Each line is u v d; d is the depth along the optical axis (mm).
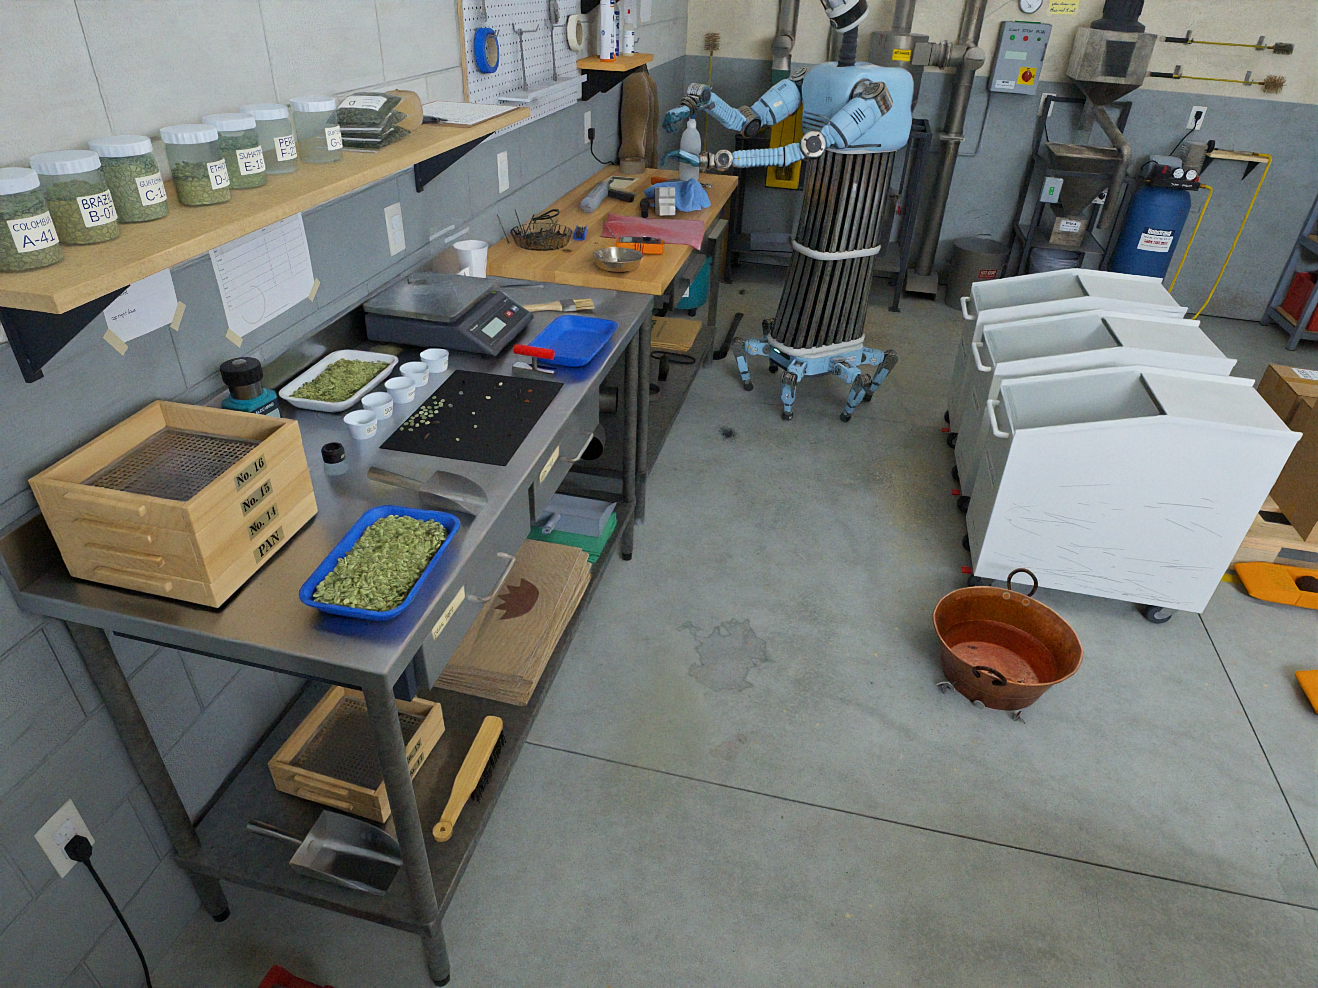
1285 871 1851
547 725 2138
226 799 1644
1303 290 4622
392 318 1871
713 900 1754
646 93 3680
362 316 1911
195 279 1417
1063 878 1823
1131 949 1691
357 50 1759
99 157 1070
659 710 2196
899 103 3061
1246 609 2640
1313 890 1813
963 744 2136
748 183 5201
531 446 1555
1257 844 1909
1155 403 2487
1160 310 2929
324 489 1406
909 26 4243
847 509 3042
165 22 1264
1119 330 2735
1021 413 2602
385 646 1096
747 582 2663
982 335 2967
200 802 1645
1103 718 2227
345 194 1804
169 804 1455
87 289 916
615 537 2445
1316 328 4502
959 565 2782
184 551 1090
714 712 2197
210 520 1092
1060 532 2425
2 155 1051
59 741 1285
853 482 3203
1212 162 4552
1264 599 2638
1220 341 4646
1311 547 2706
